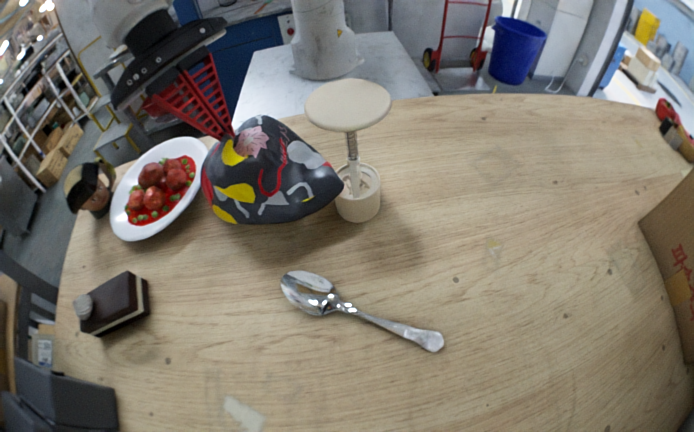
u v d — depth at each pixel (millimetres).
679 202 218
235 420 222
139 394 225
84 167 295
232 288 296
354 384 242
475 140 399
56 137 1777
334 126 193
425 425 219
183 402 227
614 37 1259
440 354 253
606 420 187
